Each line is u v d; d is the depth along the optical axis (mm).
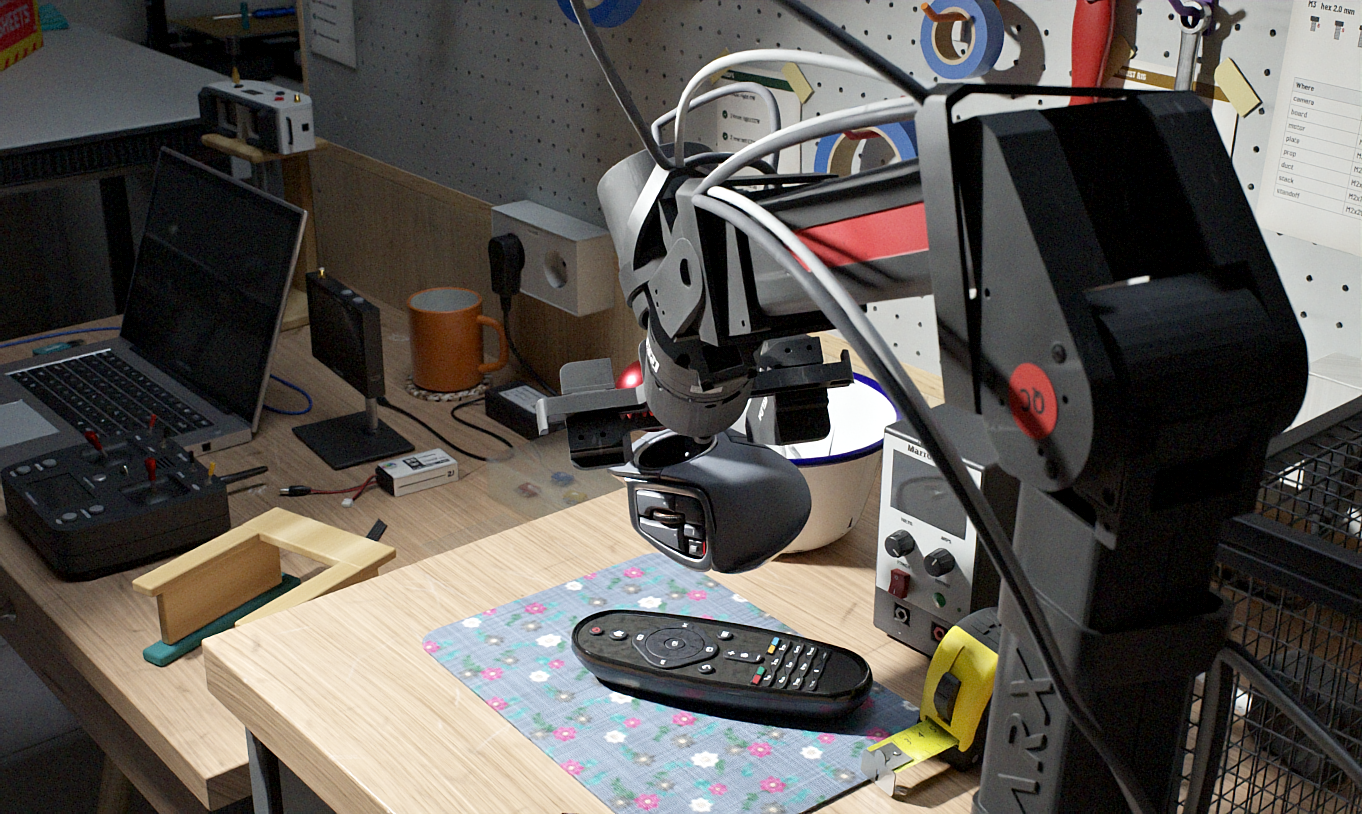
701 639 1026
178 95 2452
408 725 987
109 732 1367
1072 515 524
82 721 1421
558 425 1642
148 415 1675
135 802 2313
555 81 1648
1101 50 1121
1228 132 1083
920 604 1040
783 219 662
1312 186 1046
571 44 1612
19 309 3450
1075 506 563
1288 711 536
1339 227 1039
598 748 961
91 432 1485
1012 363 512
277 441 1652
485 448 1638
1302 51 1029
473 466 1599
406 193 1927
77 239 3485
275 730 1013
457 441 1653
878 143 1329
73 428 1648
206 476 1462
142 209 3559
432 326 1722
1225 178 526
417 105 1862
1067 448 494
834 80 1350
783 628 1086
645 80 1538
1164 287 512
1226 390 498
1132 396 484
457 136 1813
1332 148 1029
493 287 1704
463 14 1745
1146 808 553
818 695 970
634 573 1154
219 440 1627
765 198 700
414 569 1163
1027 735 567
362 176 1999
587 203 1657
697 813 906
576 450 886
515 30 1679
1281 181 1061
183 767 1169
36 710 2522
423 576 1154
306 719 992
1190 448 503
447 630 1083
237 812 1191
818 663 1005
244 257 1687
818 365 897
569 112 1642
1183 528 516
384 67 1897
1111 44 1122
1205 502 515
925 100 521
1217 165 527
